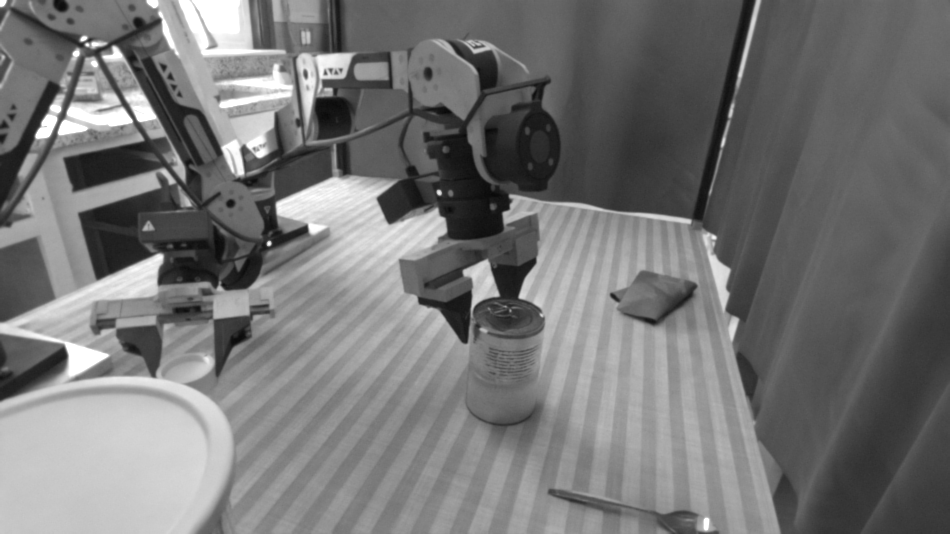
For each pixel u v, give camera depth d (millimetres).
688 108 1078
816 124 543
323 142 574
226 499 235
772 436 501
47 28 451
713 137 1038
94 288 736
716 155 1049
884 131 382
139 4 495
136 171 1721
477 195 470
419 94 458
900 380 330
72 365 547
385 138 1305
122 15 488
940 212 306
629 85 1079
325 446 486
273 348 626
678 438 519
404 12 1179
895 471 338
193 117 564
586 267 893
